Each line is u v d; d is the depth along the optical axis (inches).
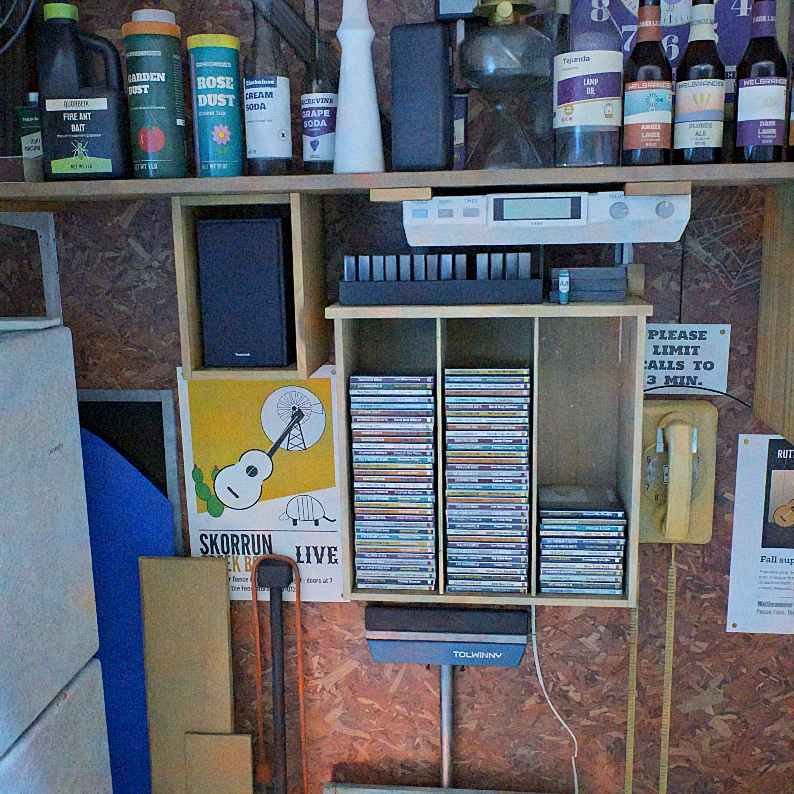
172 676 62.71
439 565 55.33
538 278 53.67
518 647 61.36
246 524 63.11
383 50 56.01
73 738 54.36
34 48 58.38
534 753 64.12
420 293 52.88
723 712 61.95
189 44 47.91
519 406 53.10
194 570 61.60
